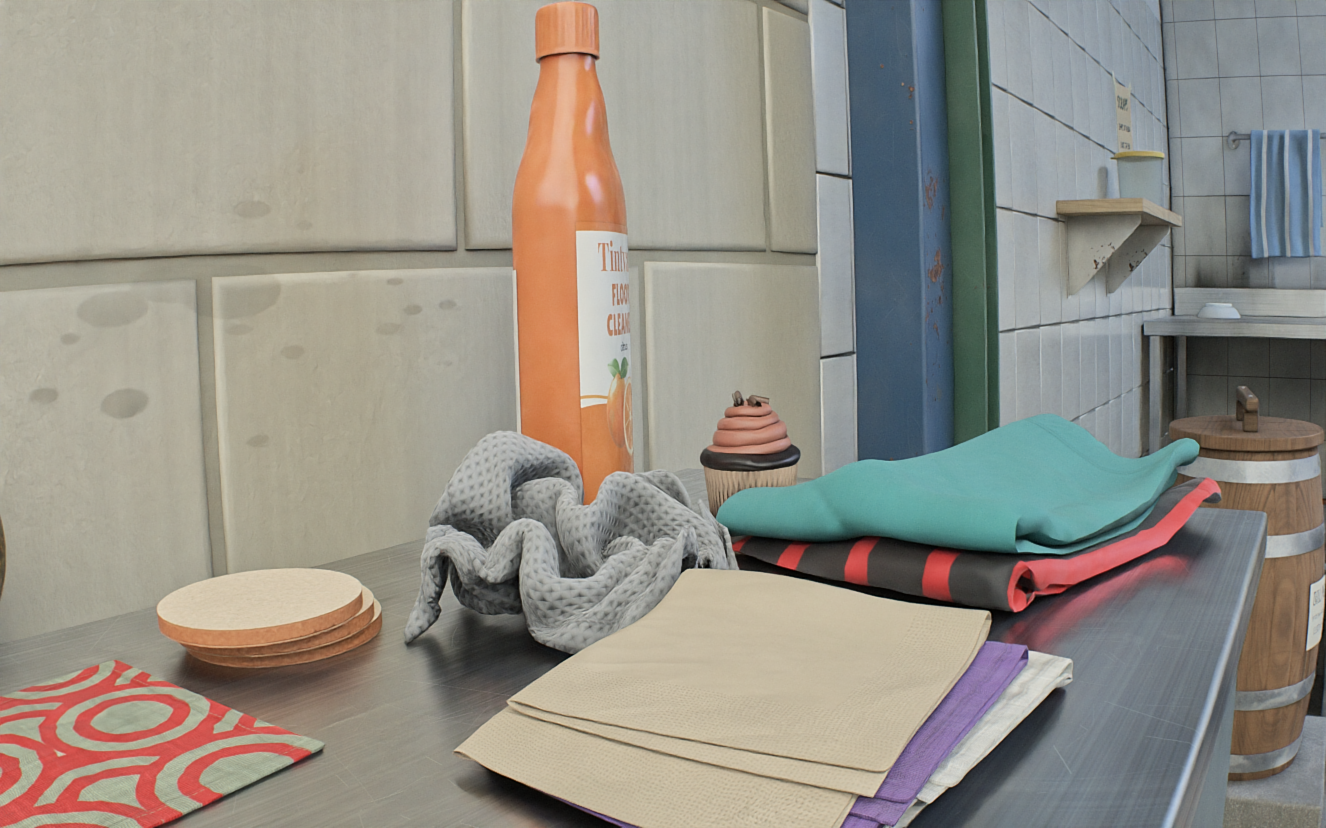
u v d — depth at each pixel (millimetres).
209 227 529
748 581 403
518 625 468
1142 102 2627
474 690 388
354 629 433
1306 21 2642
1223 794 570
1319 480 1674
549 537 439
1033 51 1721
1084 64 2044
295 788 302
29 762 297
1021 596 445
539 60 603
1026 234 1671
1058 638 405
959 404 1032
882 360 996
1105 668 365
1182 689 335
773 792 269
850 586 506
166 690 376
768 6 997
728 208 940
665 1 857
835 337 1108
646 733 305
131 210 488
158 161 500
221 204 535
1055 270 1824
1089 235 1864
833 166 1099
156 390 506
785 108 1017
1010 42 1610
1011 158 1605
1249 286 2858
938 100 990
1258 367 2858
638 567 435
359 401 620
